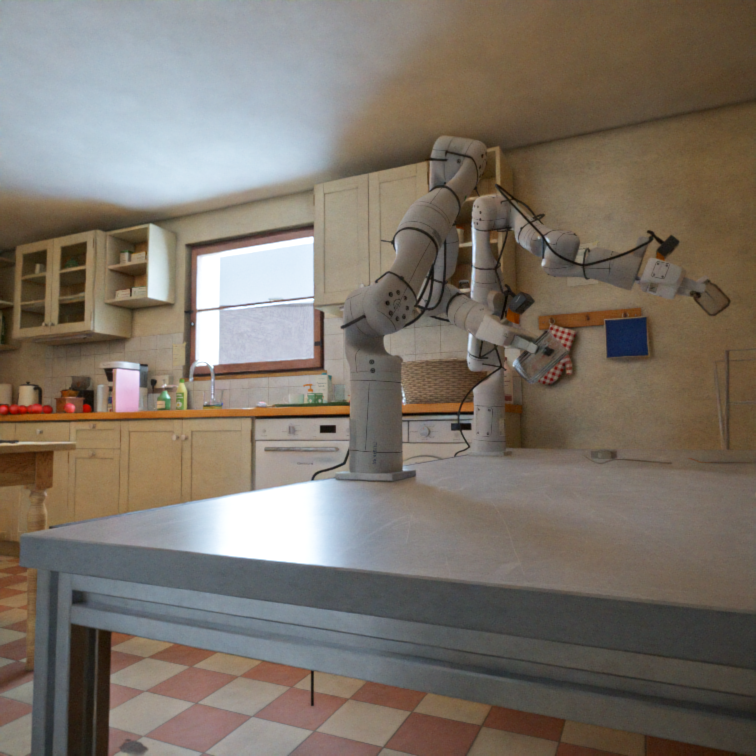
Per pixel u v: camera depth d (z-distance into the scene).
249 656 0.418
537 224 1.418
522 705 0.337
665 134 2.830
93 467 3.438
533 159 3.087
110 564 0.468
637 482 0.903
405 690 1.790
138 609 0.478
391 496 0.760
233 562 0.417
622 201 2.889
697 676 0.301
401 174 3.032
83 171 3.352
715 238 2.710
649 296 2.809
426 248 1.076
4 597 2.830
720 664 0.290
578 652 0.326
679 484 0.867
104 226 4.268
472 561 0.394
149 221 4.175
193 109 2.711
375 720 1.610
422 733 1.540
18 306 4.228
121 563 0.463
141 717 1.641
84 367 4.365
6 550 3.768
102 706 0.522
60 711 0.494
